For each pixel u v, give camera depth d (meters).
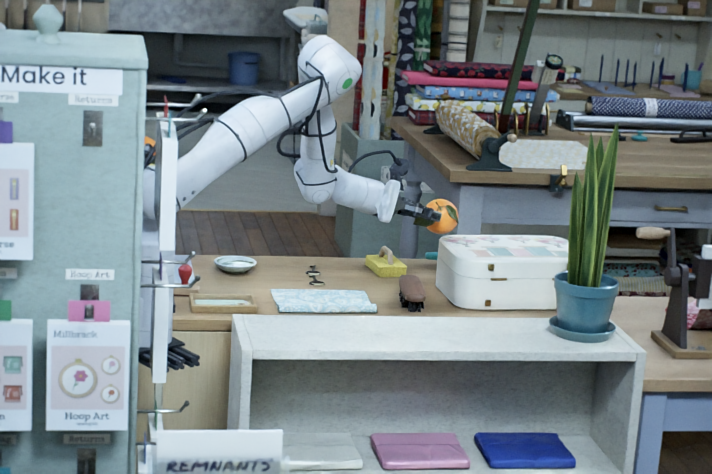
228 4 10.465
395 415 3.009
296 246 7.051
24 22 7.027
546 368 3.039
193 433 1.721
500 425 3.055
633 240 7.169
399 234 6.778
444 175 4.698
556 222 4.791
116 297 2.138
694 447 4.798
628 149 5.201
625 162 4.944
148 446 2.325
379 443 2.910
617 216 4.819
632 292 5.281
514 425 3.060
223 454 1.734
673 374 3.023
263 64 11.236
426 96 5.385
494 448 2.926
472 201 4.707
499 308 3.114
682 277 3.140
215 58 11.162
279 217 7.622
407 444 2.916
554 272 3.121
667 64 7.241
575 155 5.011
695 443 4.834
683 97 6.812
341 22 7.489
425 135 5.215
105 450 2.196
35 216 2.088
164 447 1.719
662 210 4.841
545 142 5.230
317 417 2.981
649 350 3.173
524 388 3.042
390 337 2.822
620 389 2.917
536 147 5.117
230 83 10.867
